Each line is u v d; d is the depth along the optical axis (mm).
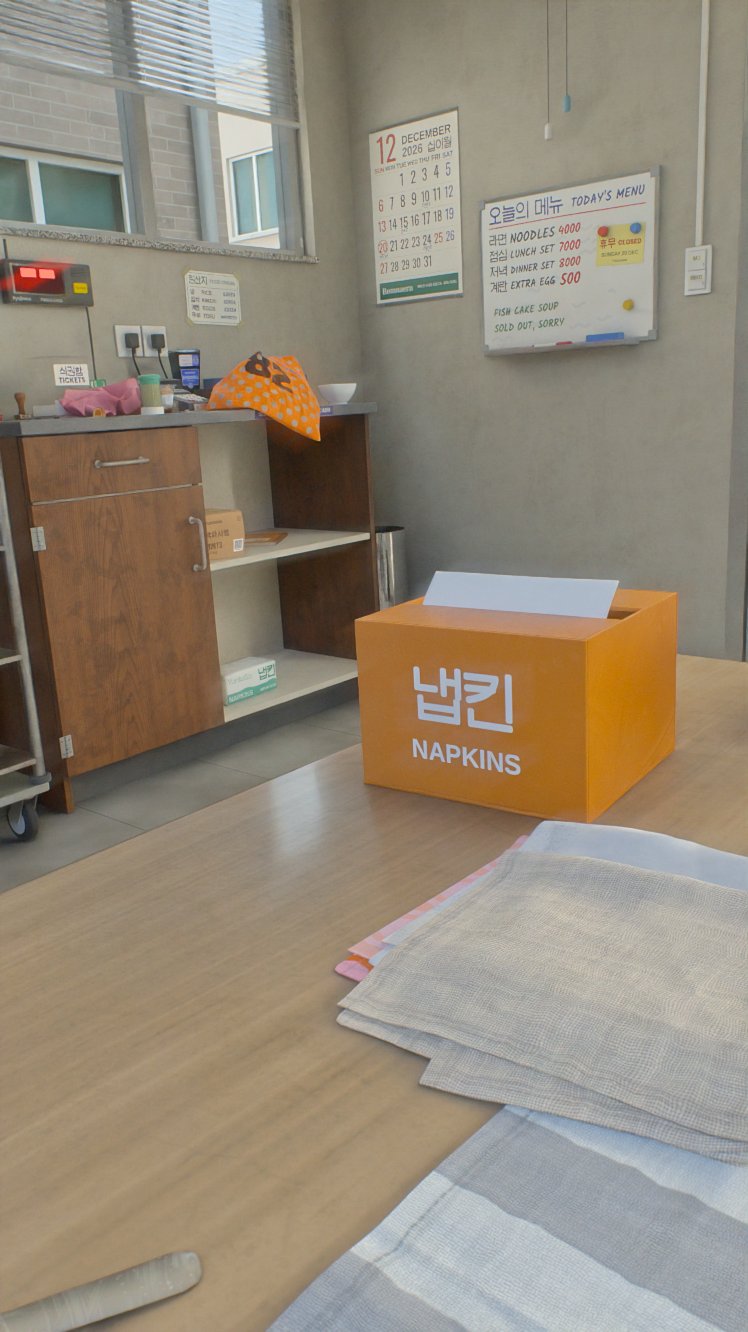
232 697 3024
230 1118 300
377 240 3694
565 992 330
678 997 322
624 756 517
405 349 3725
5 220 2812
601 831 438
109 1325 235
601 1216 255
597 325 3219
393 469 3883
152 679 2699
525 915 380
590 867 405
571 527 3449
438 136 3443
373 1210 264
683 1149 275
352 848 476
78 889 449
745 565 3098
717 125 2878
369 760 549
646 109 2992
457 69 3350
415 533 3883
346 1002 350
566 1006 323
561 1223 253
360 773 570
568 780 484
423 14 3385
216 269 3303
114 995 366
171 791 2695
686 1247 245
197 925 412
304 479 3455
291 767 2825
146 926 414
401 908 417
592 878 399
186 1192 273
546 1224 252
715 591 3177
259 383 2868
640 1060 299
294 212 3596
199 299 3264
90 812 2583
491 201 3358
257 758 2912
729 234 2920
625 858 419
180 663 2764
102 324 3013
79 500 2471
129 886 450
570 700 474
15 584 2256
